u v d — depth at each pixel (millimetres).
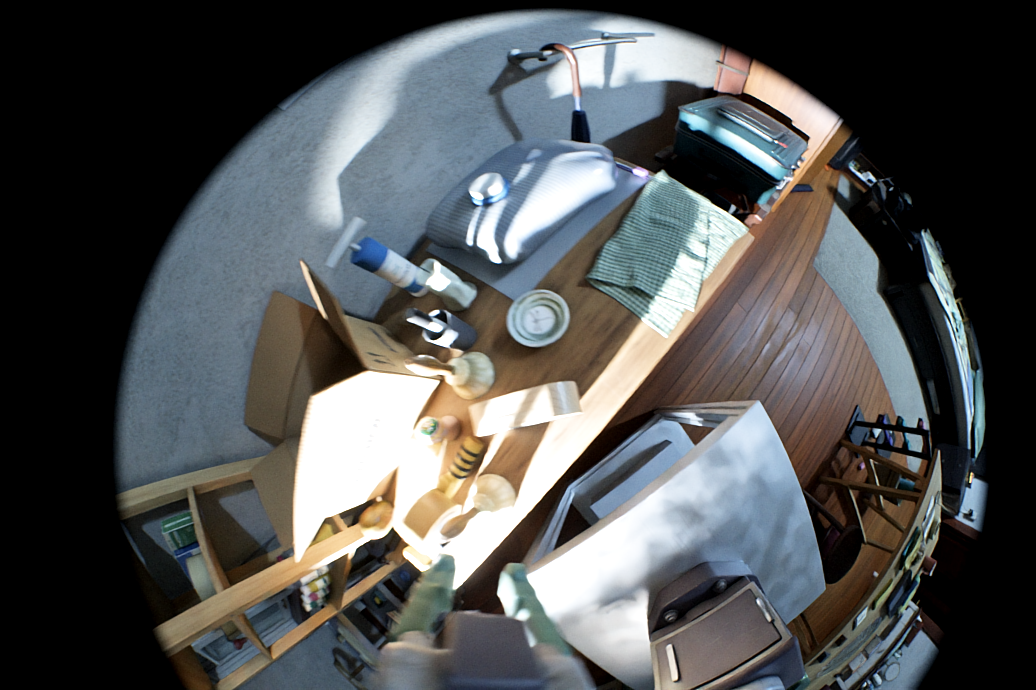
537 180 240
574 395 323
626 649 402
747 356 900
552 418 311
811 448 864
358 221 185
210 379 139
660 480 377
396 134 126
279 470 306
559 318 352
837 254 538
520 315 363
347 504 369
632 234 308
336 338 339
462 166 284
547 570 406
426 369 272
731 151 226
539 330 363
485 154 283
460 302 367
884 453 646
